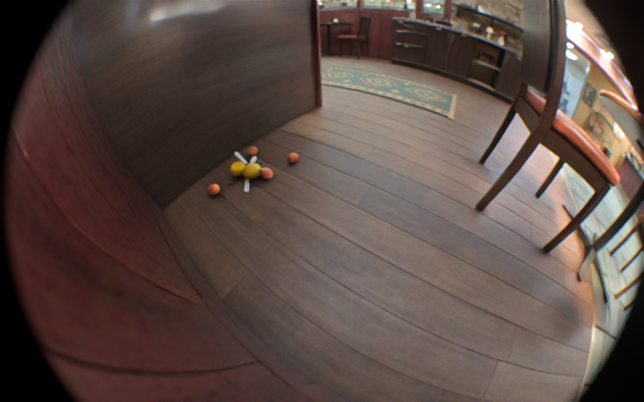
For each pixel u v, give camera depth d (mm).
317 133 970
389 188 688
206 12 390
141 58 311
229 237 560
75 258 52
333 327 388
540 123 281
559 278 330
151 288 154
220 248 532
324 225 588
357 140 915
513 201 620
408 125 1042
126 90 325
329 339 368
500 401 148
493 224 551
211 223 597
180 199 679
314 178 733
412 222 583
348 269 490
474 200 635
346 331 380
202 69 530
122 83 300
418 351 327
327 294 445
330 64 2533
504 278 409
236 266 495
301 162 804
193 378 85
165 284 202
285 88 935
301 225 590
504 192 659
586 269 262
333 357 337
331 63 2608
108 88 262
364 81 1724
